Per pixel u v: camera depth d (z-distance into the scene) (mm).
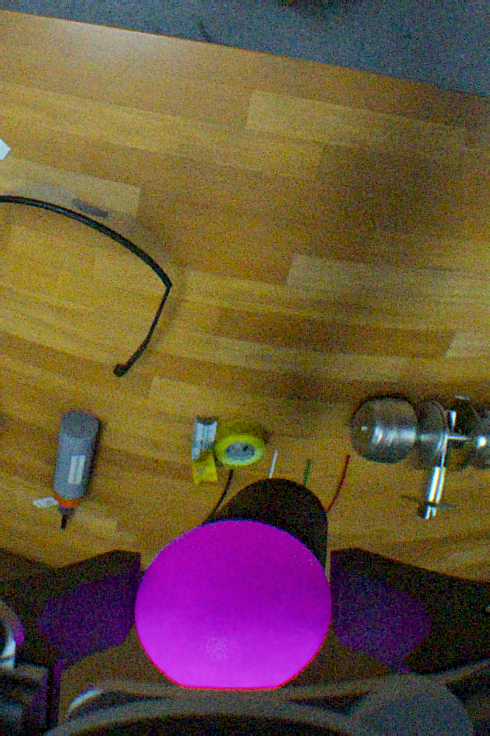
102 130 294
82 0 1221
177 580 65
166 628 52
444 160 256
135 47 288
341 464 274
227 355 287
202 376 291
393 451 214
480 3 1030
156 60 286
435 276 259
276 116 275
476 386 252
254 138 278
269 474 286
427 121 257
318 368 276
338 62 1112
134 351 299
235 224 282
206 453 273
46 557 338
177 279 291
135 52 288
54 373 312
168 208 289
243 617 51
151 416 300
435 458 203
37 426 320
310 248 274
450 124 254
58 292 307
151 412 300
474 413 223
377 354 268
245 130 278
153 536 310
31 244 308
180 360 293
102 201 297
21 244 309
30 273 310
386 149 263
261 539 75
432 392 260
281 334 280
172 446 299
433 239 259
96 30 292
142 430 302
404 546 263
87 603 57
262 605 53
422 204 260
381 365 267
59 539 331
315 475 279
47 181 303
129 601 64
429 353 260
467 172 253
